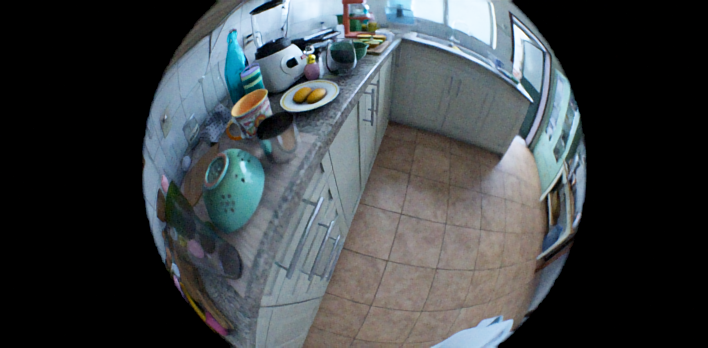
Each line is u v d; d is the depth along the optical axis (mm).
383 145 1533
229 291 131
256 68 283
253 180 230
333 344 551
